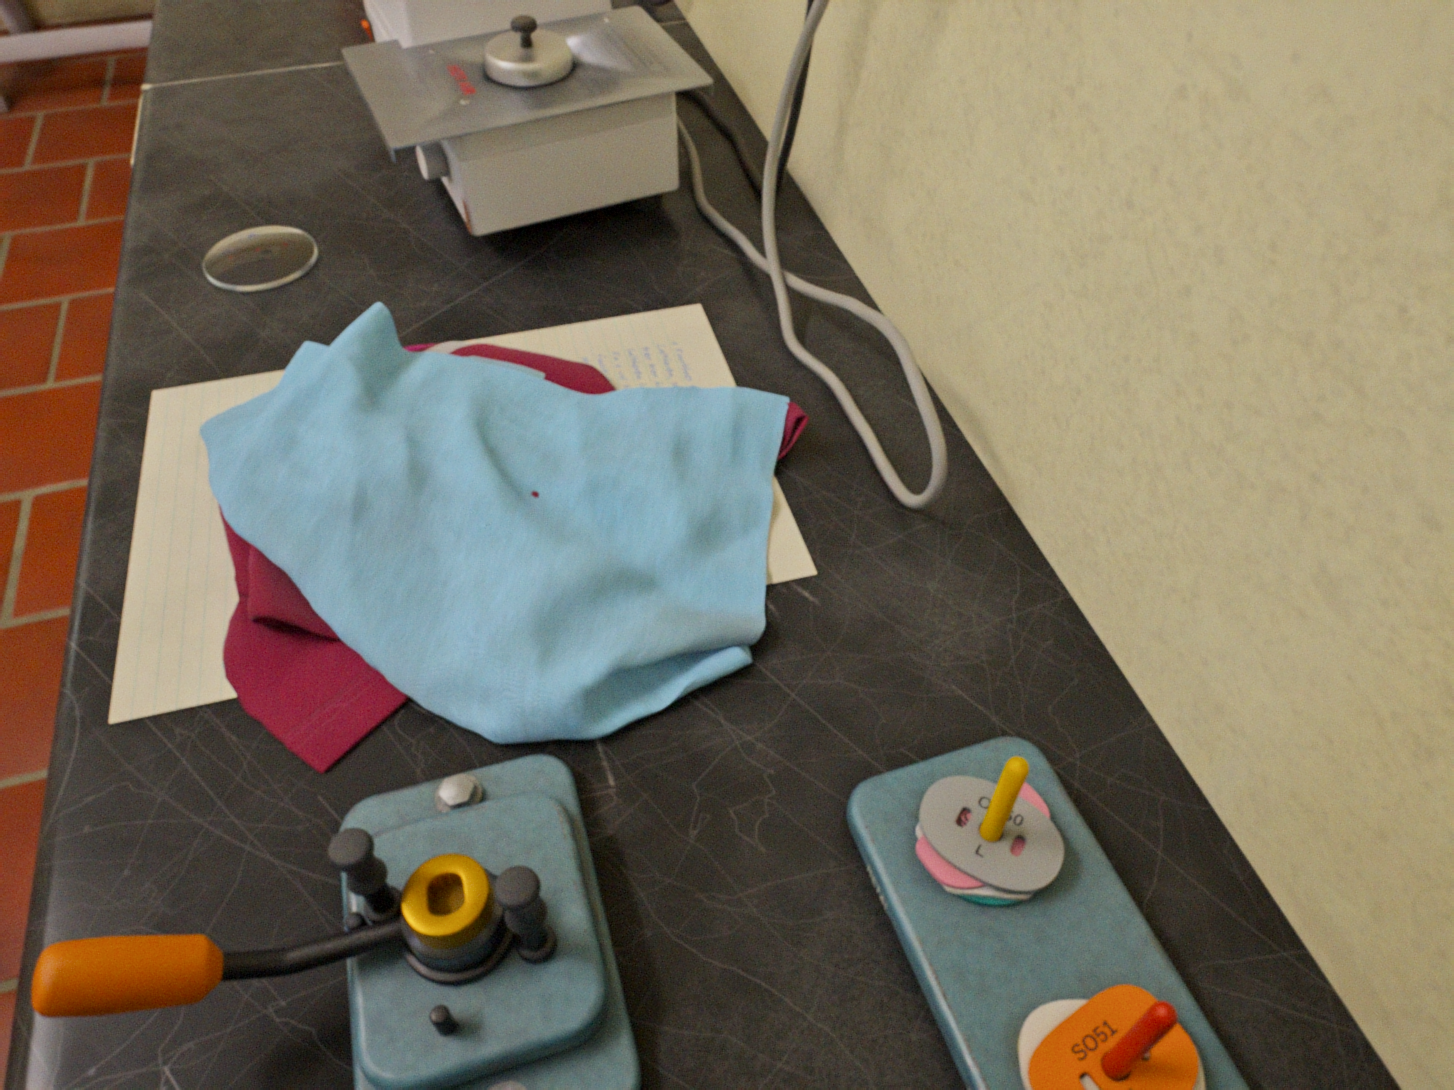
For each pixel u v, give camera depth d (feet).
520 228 2.155
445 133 1.808
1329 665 1.055
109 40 7.850
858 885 1.229
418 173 2.298
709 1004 1.139
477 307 1.975
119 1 9.112
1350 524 0.989
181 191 2.244
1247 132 1.007
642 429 1.643
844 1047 1.111
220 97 2.530
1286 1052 1.110
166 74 2.609
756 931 1.192
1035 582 1.536
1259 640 1.148
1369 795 1.041
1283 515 1.072
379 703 1.382
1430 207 0.838
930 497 1.530
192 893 1.218
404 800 1.262
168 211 2.191
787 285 2.027
